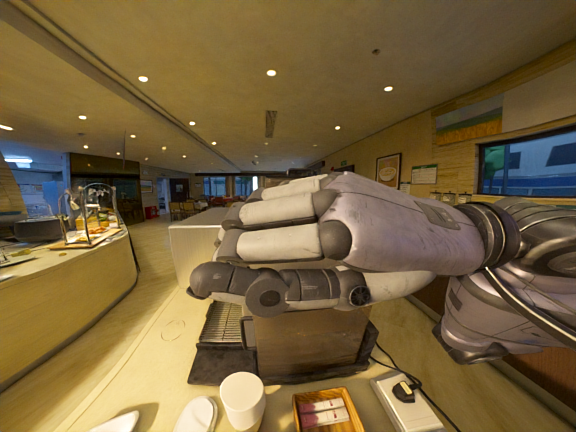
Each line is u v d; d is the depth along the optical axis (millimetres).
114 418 240
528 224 117
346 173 179
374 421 245
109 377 298
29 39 758
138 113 1850
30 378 781
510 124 1048
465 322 195
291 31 936
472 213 136
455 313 215
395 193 144
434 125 1915
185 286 381
